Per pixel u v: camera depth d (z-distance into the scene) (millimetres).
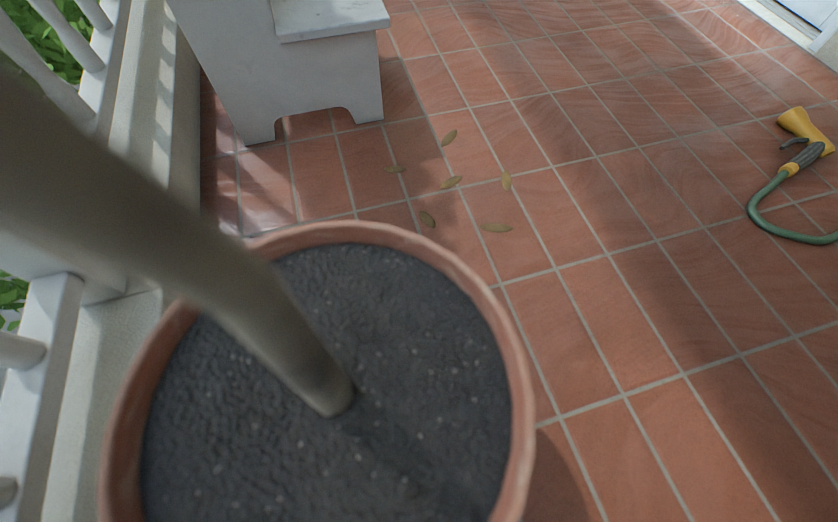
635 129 897
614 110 931
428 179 805
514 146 860
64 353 427
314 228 374
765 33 1115
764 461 544
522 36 1090
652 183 811
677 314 657
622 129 897
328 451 292
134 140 697
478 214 760
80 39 617
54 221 69
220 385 315
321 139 860
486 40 1076
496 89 964
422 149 850
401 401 311
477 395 316
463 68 1007
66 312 443
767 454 549
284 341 172
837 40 1007
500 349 339
